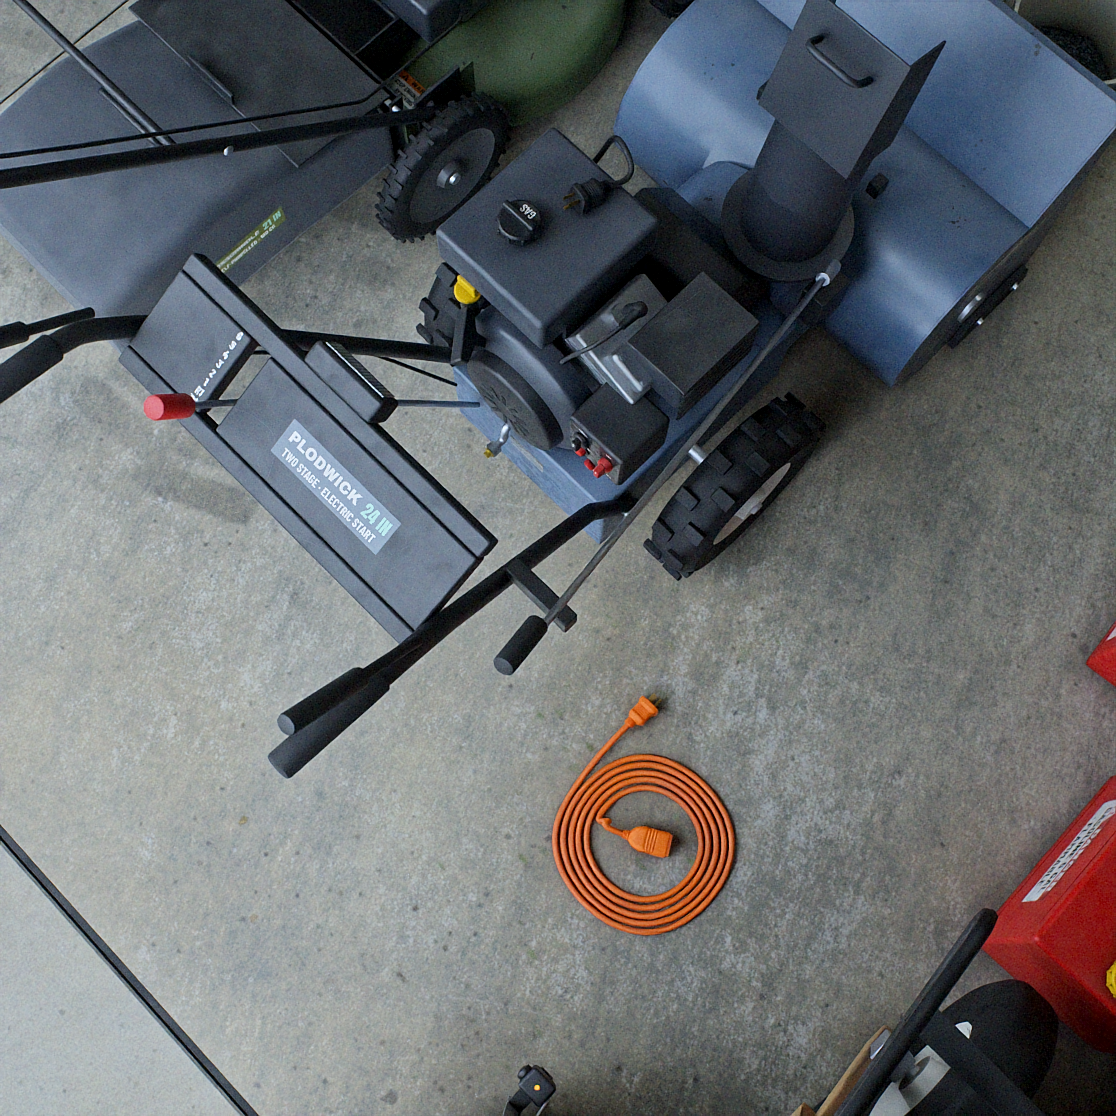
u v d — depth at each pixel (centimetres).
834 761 232.7
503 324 200.2
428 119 231.4
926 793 231.3
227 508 244.3
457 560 147.1
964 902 227.0
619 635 238.2
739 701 235.3
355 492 150.2
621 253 189.2
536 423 202.7
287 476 152.8
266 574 241.4
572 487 216.9
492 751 233.6
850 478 244.6
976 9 211.1
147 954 226.1
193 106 221.7
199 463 246.4
